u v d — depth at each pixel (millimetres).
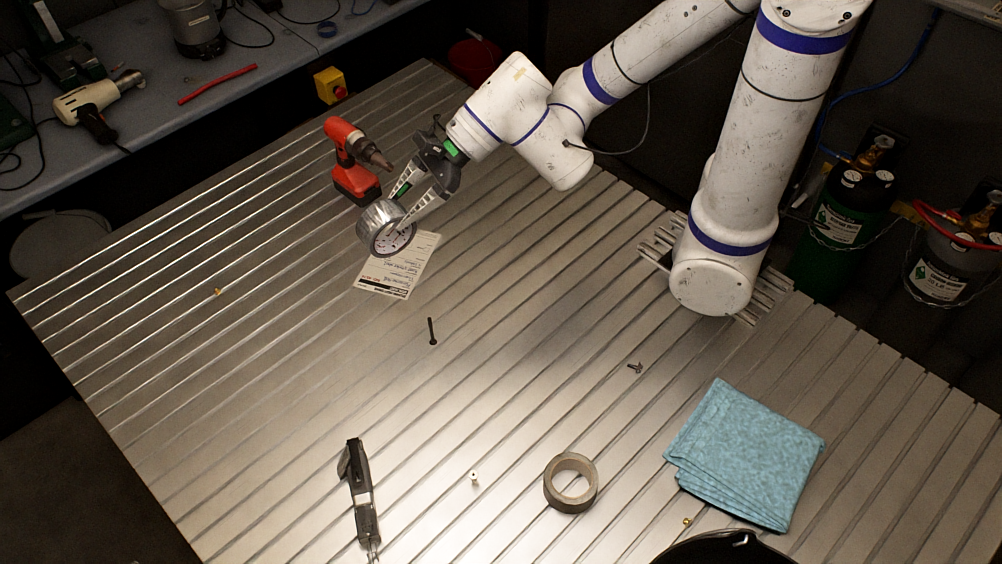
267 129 2941
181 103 2001
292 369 1555
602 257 1741
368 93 2145
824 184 2476
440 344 1602
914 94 2077
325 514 1357
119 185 2623
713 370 1542
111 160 1902
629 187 1888
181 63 2133
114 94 1985
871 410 1479
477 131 1301
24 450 2265
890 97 2133
